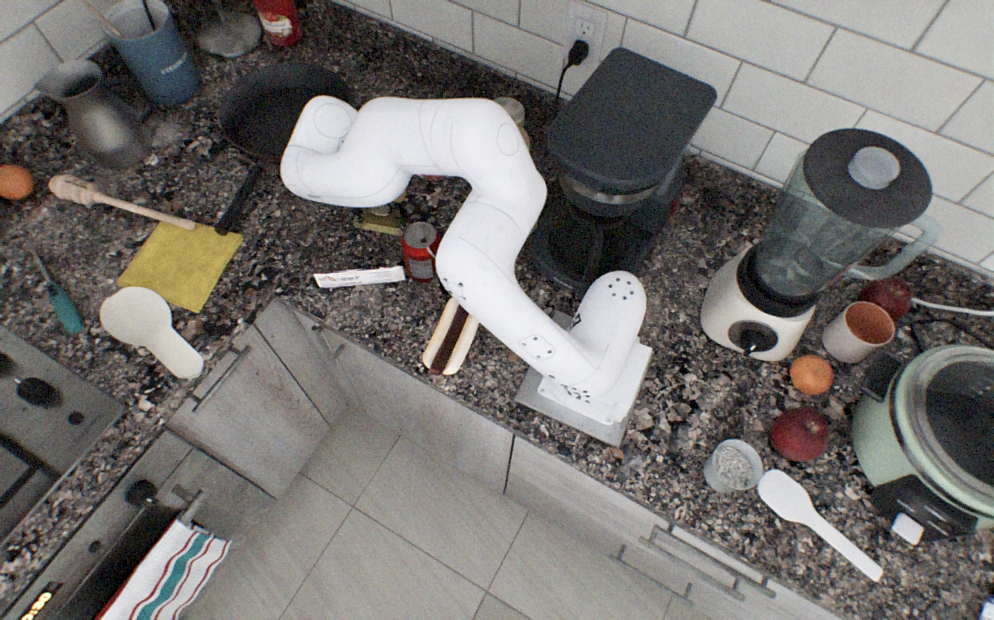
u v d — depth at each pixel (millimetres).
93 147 1118
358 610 1631
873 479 898
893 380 875
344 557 1693
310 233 1114
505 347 1016
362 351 1208
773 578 871
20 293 1038
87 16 1191
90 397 948
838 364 1019
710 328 1004
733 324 959
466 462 1541
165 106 1254
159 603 1074
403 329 1027
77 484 891
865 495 917
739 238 1137
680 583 1379
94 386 958
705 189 1178
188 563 1120
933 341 1045
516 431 952
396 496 1775
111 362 983
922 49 819
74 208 1125
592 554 1715
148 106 1138
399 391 1312
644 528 1168
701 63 1002
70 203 1130
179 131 1222
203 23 1378
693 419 966
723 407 977
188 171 1174
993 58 786
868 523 897
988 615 806
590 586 1675
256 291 1053
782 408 979
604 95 863
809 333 1045
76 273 1060
